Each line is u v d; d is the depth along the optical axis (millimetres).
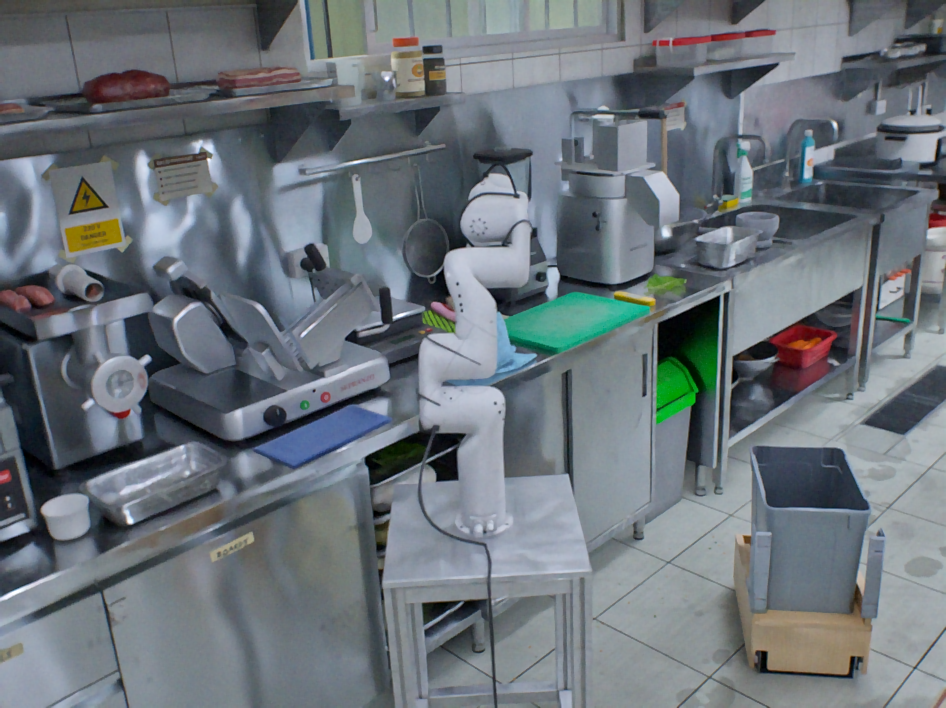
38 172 2134
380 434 2133
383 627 2322
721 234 3434
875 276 4106
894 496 3410
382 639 2328
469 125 3071
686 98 3938
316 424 2184
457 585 1805
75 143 2189
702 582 2970
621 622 2800
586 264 3145
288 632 2099
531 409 2600
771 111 4494
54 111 2048
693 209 3635
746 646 2597
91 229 2247
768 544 2391
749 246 3334
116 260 2310
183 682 1923
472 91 3062
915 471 3577
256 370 2305
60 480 1987
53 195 2167
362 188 2810
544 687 2350
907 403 4172
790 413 4130
